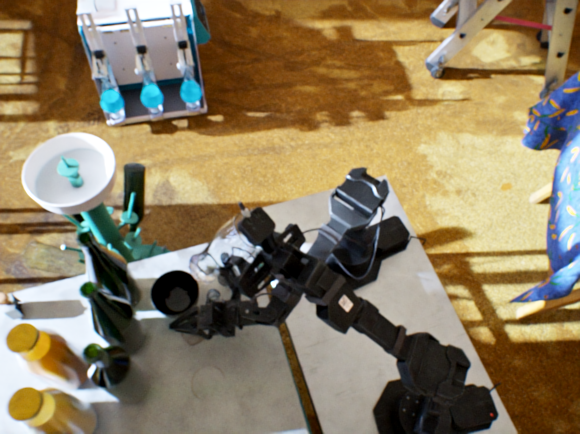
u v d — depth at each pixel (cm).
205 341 110.0
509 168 241.9
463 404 119.2
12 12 280.0
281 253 78.2
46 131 238.6
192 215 219.2
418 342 85.2
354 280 139.0
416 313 136.0
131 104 247.1
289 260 76.9
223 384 105.5
